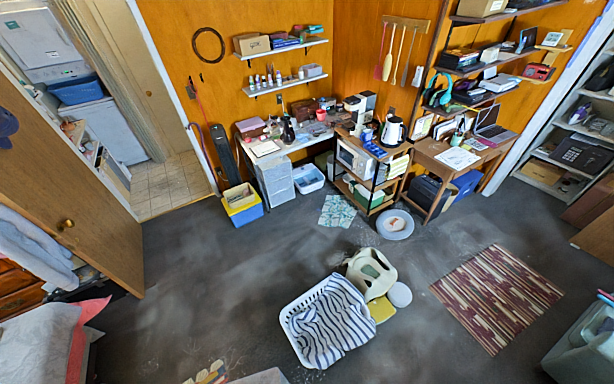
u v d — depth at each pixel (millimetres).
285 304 1831
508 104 2024
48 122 1739
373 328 1435
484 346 1543
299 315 1586
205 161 2426
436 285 1851
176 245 2314
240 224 2405
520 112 1973
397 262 2019
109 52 2516
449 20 1443
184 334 1726
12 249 1088
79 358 1371
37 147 1442
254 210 2386
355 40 2073
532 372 1435
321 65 2443
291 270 2035
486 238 2128
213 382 1506
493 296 1762
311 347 1522
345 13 2056
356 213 2449
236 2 1786
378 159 1807
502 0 1275
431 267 1965
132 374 1571
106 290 1833
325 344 1480
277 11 1956
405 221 2273
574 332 1264
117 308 1901
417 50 1609
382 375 1475
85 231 1550
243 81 2153
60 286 1307
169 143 3372
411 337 1612
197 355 1624
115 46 2506
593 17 1469
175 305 1886
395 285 1796
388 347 1579
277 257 2137
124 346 1697
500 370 1452
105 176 2444
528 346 1530
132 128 3112
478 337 1581
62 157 1649
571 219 2122
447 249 2075
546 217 2246
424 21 1480
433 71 1648
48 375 1159
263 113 2441
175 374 1554
